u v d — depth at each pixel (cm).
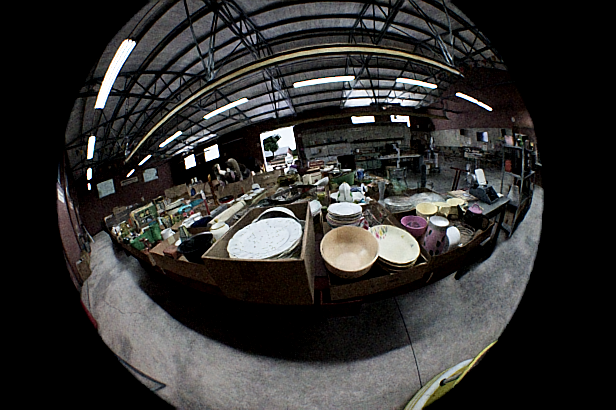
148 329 42.5
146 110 468.2
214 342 60.0
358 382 29.0
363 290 27.6
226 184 151.6
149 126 715.1
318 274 39.3
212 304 98.6
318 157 700.5
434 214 40.8
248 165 1455.6
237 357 51.6
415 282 30.2
